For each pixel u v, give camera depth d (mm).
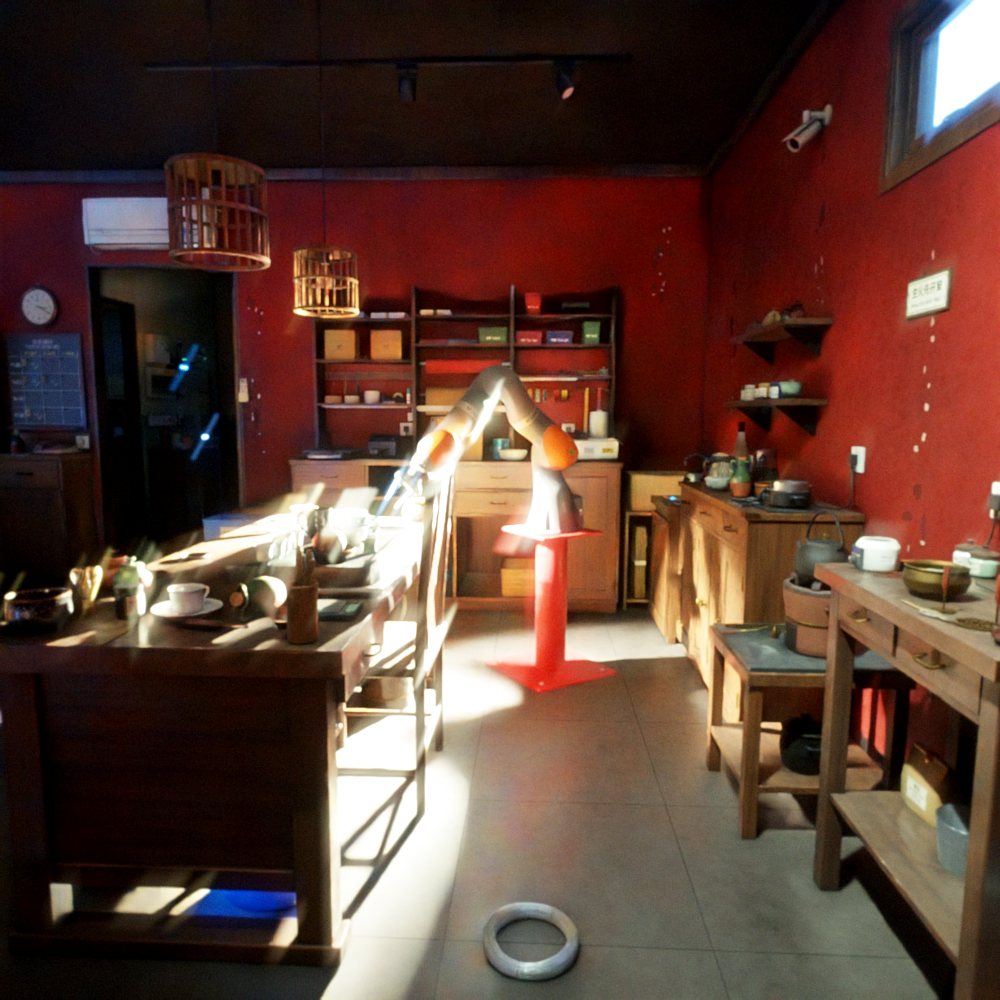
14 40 3093
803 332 2816
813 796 2259
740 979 1527
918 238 2109
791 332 2818
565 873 1875
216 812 1561
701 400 4789
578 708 2924
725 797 2251
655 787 2309
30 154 4470
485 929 1627
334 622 1604
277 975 1531
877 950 1611
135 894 1786
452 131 4071
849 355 2565
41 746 1542
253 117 3891
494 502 4245
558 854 1956
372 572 1966
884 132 2309
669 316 4732
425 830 2065
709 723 2405
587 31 2997
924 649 1336
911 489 2133
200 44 3119
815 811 2174
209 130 4074
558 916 1673
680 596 3573
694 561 3270
